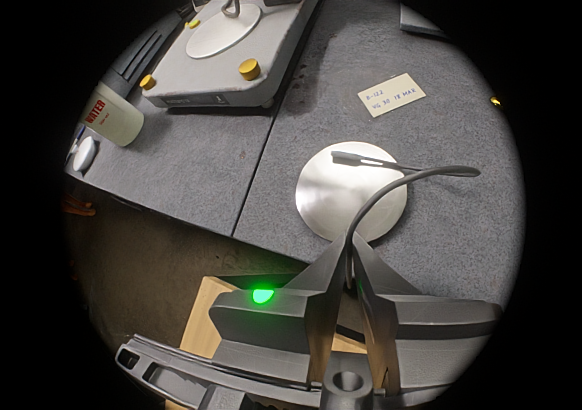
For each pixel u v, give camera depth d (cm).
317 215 18.4
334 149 19.7
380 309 5.9
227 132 25.8
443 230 16.0
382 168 17.9
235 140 25.0
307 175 19.8
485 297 13.7
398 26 23.1
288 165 21.9
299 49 26.5
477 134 17.0
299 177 20.0
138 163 29.9
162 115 31.5
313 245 18.8
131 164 30.5
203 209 23.5
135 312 126.7
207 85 22.7
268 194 21.6
